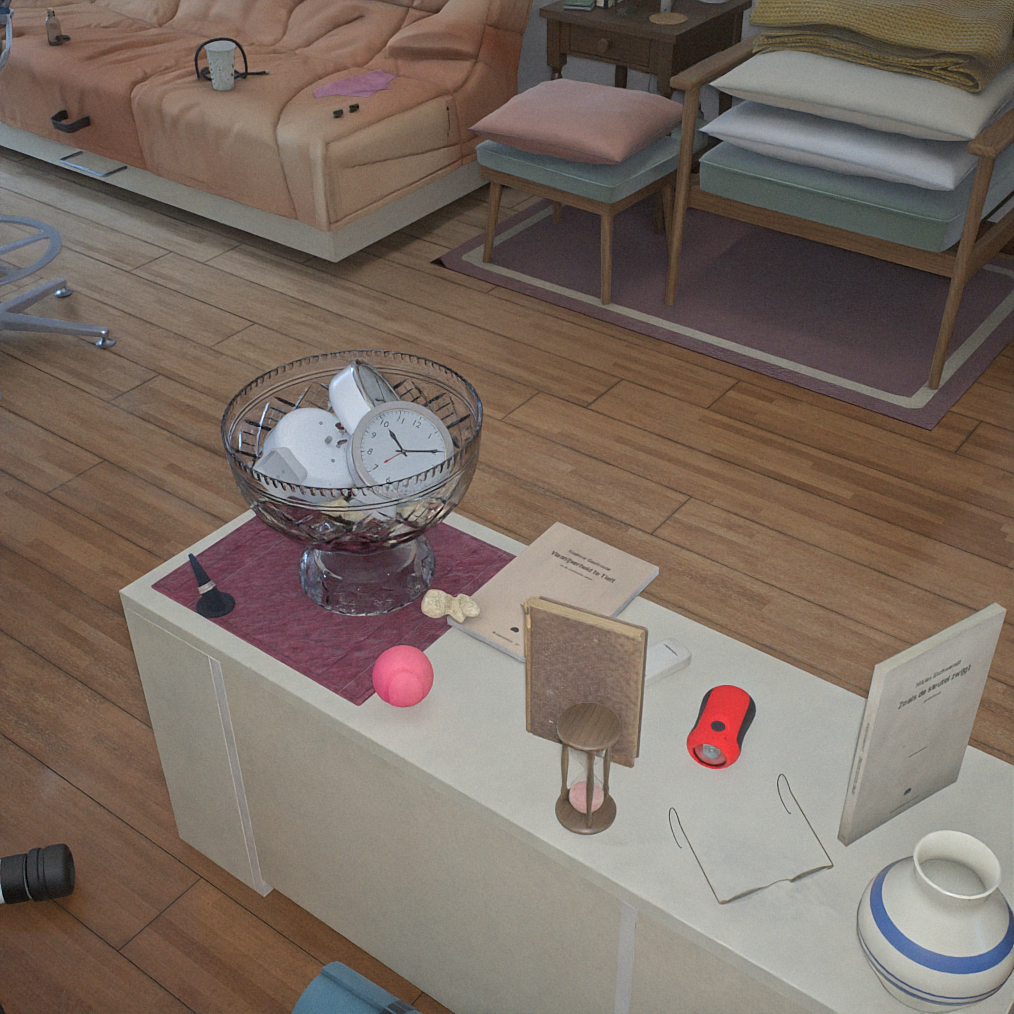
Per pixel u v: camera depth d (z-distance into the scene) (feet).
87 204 12.504
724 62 9.830
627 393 9.600
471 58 11.531
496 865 4.601
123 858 6.228
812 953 3.961
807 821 4.270
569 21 11.144
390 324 10.497
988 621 4.008
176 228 12.036
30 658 7.364
